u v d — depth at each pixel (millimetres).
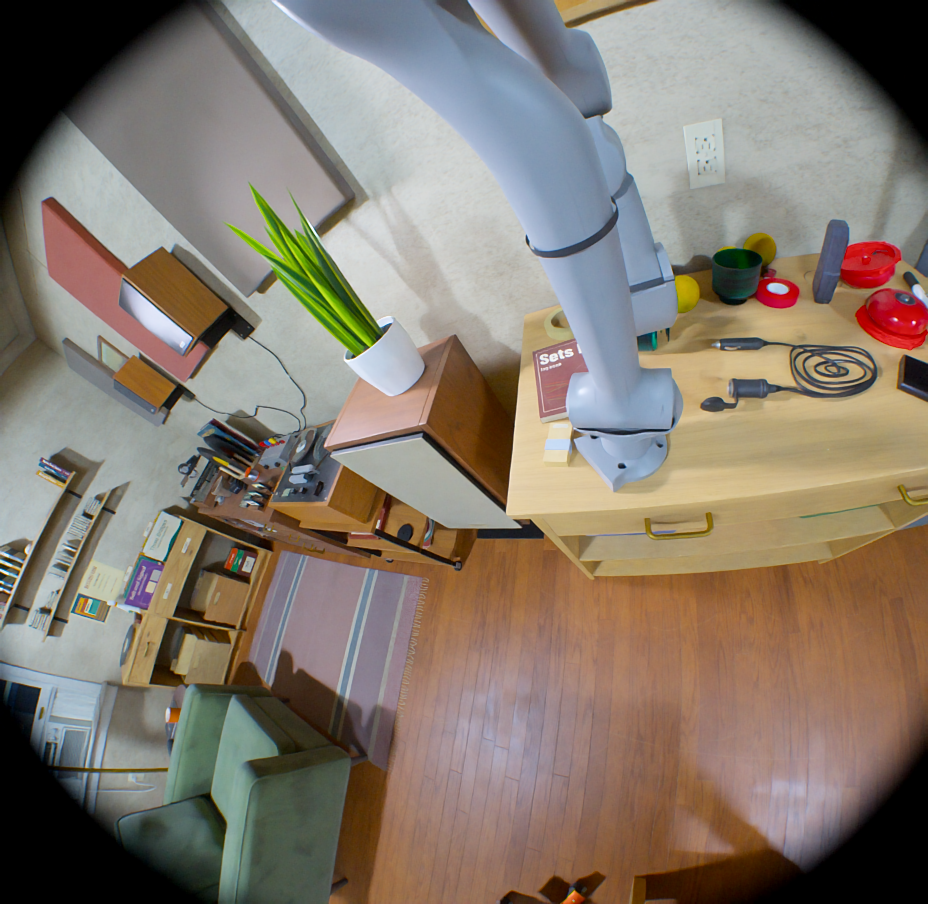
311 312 490
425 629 1171
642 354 441
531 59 106
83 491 1114
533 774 681
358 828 703
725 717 552
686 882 294
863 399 226
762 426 289
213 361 971
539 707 814
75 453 1089
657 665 736
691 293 396
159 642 1155
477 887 464
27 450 810
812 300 323
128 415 1432
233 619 1644
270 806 482
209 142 310
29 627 631
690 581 829
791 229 357
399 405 619
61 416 1013
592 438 386
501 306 678
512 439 943
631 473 331
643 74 240
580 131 72
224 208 434
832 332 284
